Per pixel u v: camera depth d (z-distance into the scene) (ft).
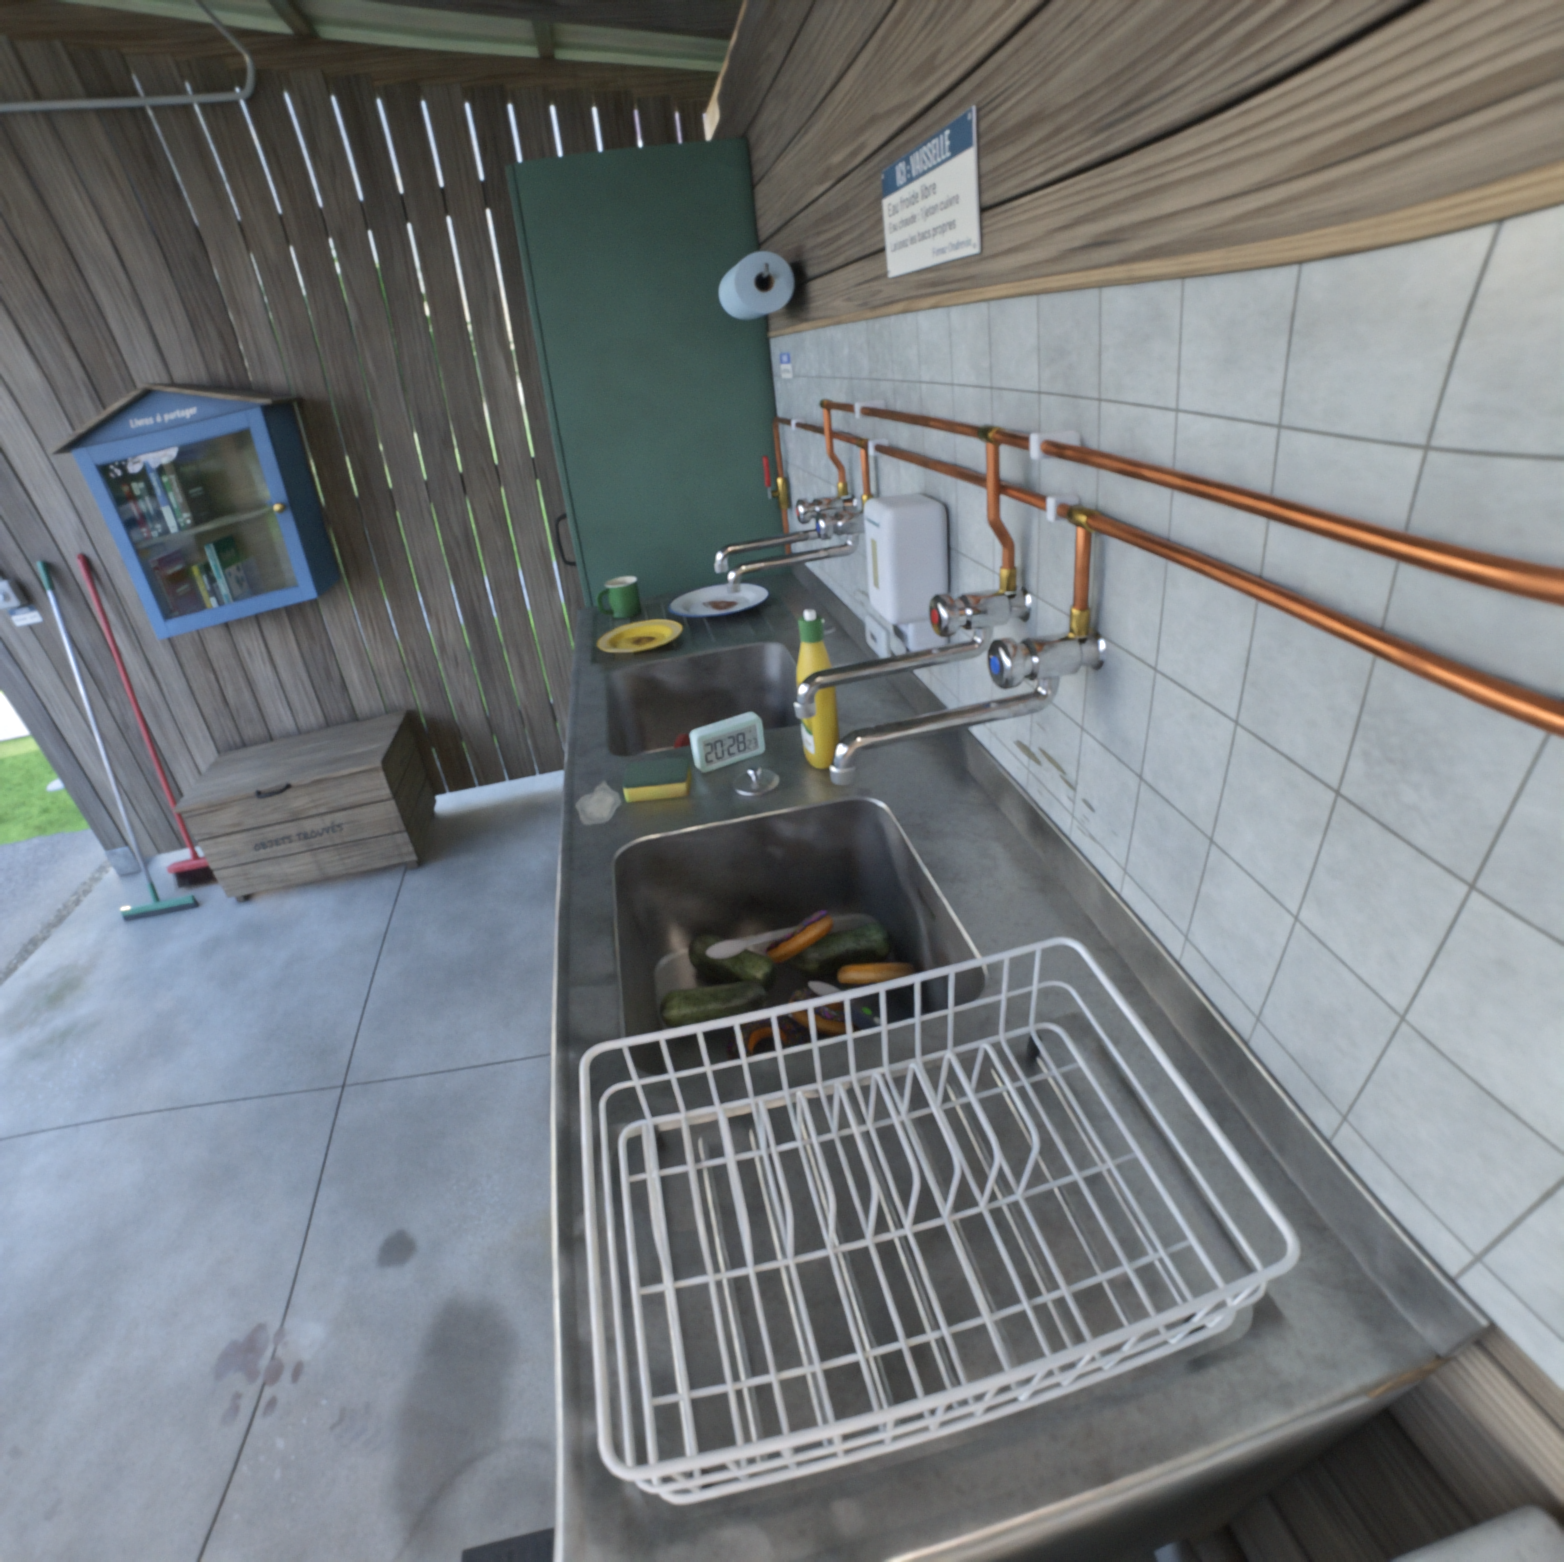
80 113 5.539
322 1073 5.962
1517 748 1.037
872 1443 1.361
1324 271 1.179
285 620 8.116
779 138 4.329
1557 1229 1.082
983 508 2.903
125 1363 3.909
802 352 4.940
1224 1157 1.795
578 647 5.731
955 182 2.406
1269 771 1.661
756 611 6.060
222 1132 5.408
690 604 6.322
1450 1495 1.401
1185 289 1.523
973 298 2.481
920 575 3.341
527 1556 3.062
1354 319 1.149
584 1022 2.520
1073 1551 1.620
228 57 5.948
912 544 3.262
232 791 7.607
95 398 6.507
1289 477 1.395
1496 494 0.995
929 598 3.404
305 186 6.079
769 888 3.693
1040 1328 1.461
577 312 5.523
